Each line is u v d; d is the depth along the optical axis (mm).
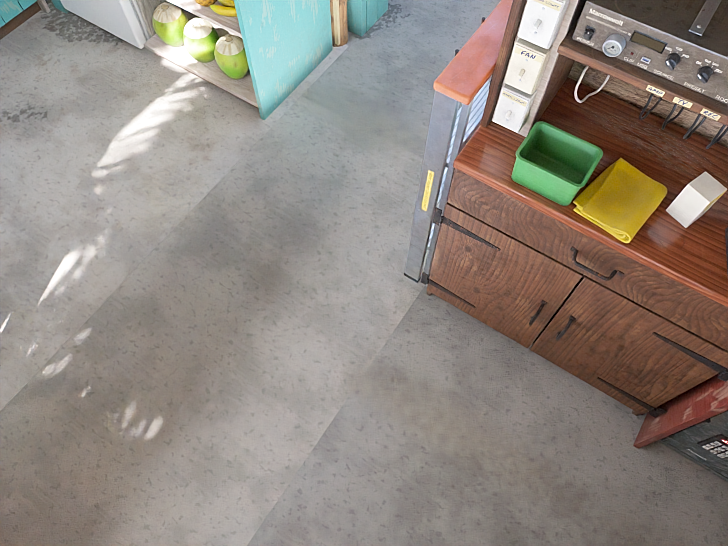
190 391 2105
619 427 2049
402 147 2626
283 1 2361
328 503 1931
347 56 2891
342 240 2400
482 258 1804
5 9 2813
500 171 1489
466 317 2242
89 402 2085
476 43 1418
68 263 2344
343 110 2727
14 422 2052
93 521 1903
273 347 2183
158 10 2638
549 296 1752
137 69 2843
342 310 2254
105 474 1971
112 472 1974
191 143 2631
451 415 2067
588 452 2009
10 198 2490
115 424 2049
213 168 2566
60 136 2648
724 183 1473
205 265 2344
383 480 1965
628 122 1565
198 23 2593
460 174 1544
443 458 1999
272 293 2287
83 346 2183
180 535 1885
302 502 1932
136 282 2308
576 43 1237
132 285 2302
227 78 2698
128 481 1961
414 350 2179
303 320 2234
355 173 2558
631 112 1582
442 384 2119
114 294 2283
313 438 2029
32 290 2288
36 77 2817
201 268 2338
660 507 1928
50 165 2572
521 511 1921
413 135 2659
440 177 1642
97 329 2215
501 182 1473
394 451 2009
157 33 2711
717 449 1795
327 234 2413
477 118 1683
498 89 1444
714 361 1535
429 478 1968
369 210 2469
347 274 2327
